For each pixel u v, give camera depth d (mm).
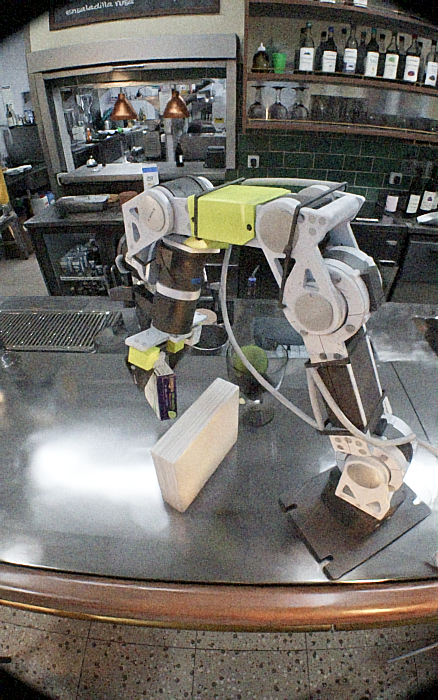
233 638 1120
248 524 446
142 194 341
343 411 340
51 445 538
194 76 1850
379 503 391
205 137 3309
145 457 525
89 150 5391
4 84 3598
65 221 1872
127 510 458
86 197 2045
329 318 283
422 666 1003
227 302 1155
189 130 3626
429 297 2155
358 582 388
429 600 362
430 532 431
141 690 976
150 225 356
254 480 497
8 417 580
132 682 994
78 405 606
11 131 3741
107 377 664
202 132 3584
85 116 5949
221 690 988
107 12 1594
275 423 580
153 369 444
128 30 1680
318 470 510
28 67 1666
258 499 474
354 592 375
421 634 1097
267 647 1097
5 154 3888
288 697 967
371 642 1093
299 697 965
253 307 1154
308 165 2165
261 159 2151
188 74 1843
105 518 448
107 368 685
